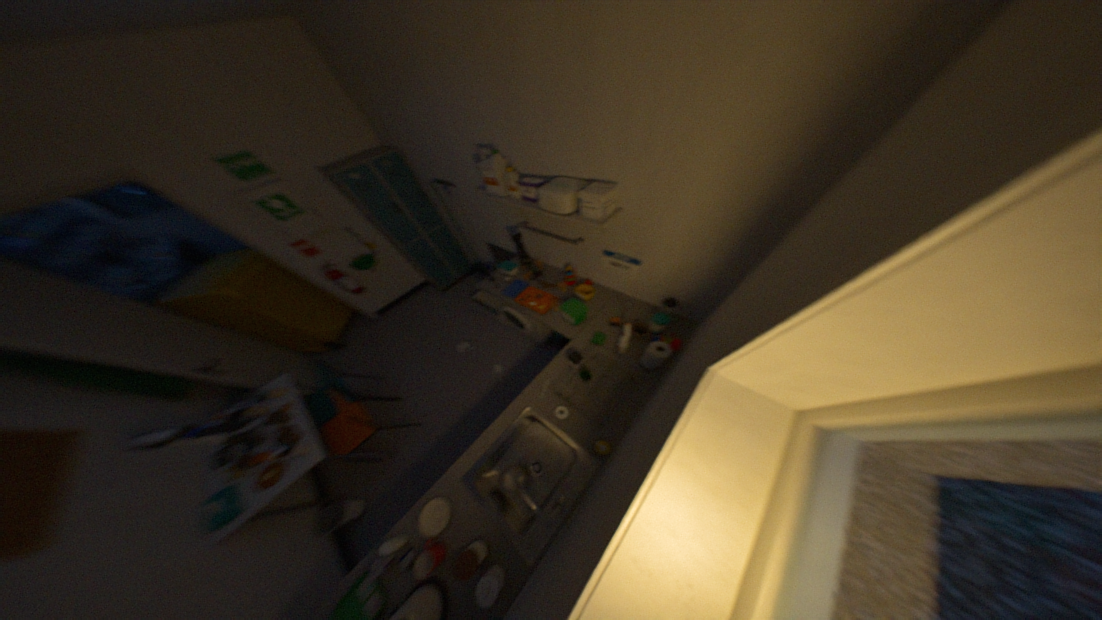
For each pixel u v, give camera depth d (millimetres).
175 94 1458
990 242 175
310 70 1772
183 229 4533
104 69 1286
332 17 1384
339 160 2107
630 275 1526
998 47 323
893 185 335
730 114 700
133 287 3126
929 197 245
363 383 2565
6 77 1145
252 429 1590
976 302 203
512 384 2305
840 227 412
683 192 946
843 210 456
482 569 905
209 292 1870
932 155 293
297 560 1416
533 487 1179
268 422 1548
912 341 253
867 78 528
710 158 809
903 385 295
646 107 809
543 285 1880
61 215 3360
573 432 1169
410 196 2368
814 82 572
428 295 3378
